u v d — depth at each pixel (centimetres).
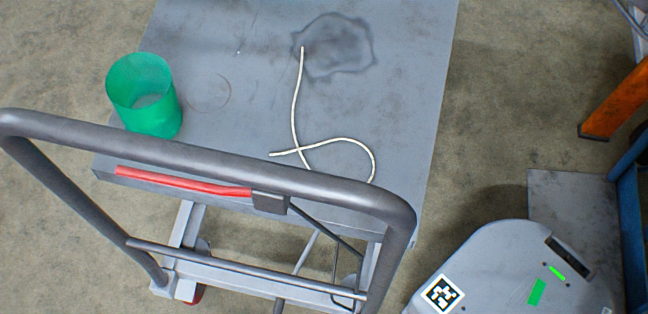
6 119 61.1
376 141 100.5
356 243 157.3
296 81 104.4
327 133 100.9
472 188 162.9
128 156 60.1
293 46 106.9
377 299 97.1
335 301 128.5
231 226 158.6
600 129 163.9
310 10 109.7
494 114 170.9
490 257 139.0
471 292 136.1
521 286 136.6
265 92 103.6
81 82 173.5
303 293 133.7
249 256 155.8
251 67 105.3
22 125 60.6
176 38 107.3
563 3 185.2
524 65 176.8
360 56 106.3
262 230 158.3
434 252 156.6
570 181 163.3
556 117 170.8
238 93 103.5
